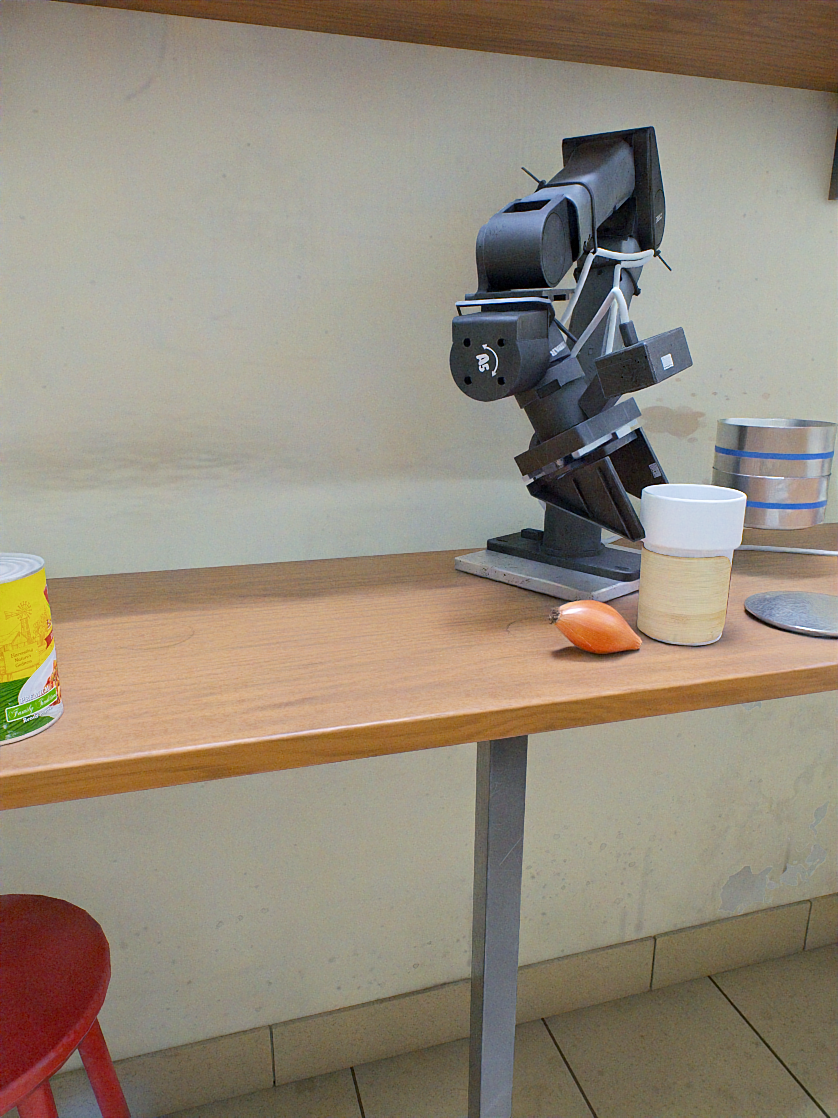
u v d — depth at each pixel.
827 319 1.023
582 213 0.642
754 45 0.799
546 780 1.084
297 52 0.769
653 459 0.662
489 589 0.774
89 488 0.817
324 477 0.885
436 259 0.859
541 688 0.545
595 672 0.572
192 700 0.525
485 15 0.730
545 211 0.604
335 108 0.791
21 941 0.729
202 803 0.945
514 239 0.606
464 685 0.549
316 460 0.878
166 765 0.460
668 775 1.145
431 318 0.874
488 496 0.949
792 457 0.767
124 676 0.564
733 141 0.923
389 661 0.592
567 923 1.163
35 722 0.475
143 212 0.766
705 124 0.908
